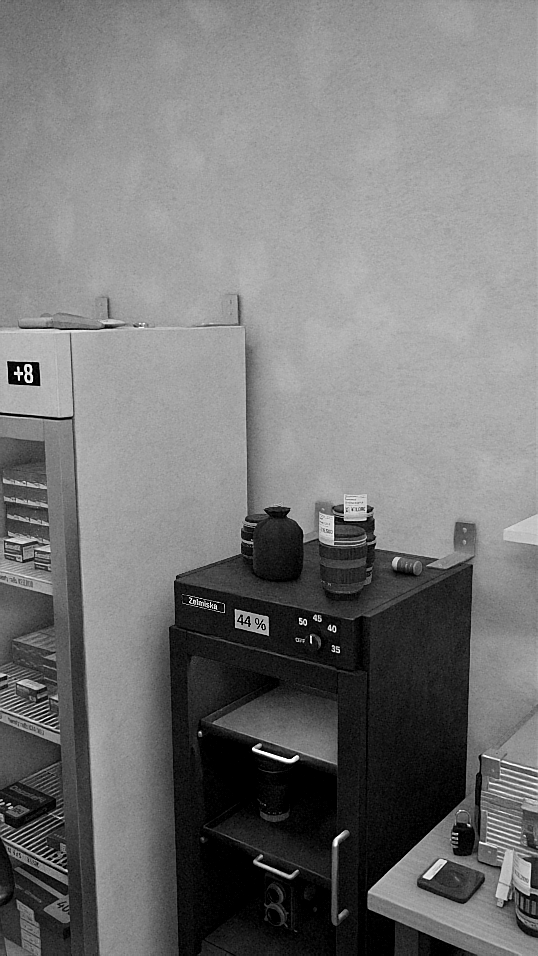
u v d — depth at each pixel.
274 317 1.973
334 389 1.911
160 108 2.071
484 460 1.738
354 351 1.869
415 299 1.773
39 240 2.370
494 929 1.278
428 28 1.677
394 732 1.539
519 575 1.732
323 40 1.806
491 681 1.799
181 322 2.129
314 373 1.934
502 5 1.593
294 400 1.975
